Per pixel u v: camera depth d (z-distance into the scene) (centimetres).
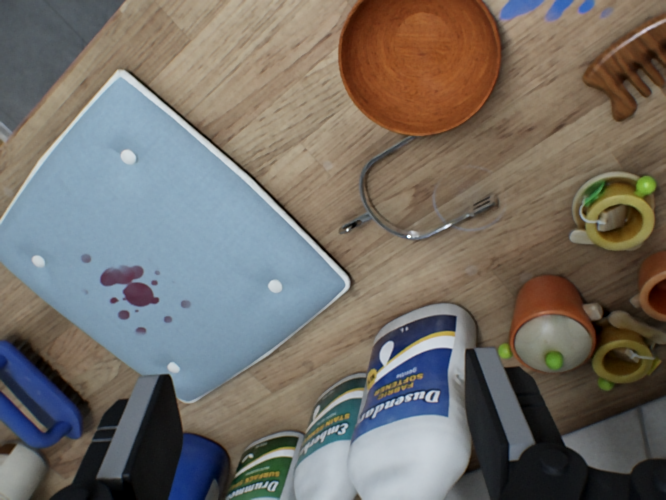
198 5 56.7
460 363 62.3
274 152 63.0
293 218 66.6
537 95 55.3
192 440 86.7
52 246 69.6
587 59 53.0
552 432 14.0
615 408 72.0
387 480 53.4
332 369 76.9
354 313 71.8
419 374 61.2
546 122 56.4
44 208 67.6
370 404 62.1
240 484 80.3
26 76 169.1
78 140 63.0
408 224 64.5
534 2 51.5
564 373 70.7
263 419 84.0
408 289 68.7
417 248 65.8
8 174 70.6
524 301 61.8
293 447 81.3
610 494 12.3
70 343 83.2
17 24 161.8
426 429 55.0
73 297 73.1
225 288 68.0
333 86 58.3
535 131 57.0
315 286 67.1
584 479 12.0
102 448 14.7
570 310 58.5
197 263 67.0
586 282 64.2
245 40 57.6
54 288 73.3
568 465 12.4
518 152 58.4
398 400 59.3
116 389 86.3
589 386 71.0
